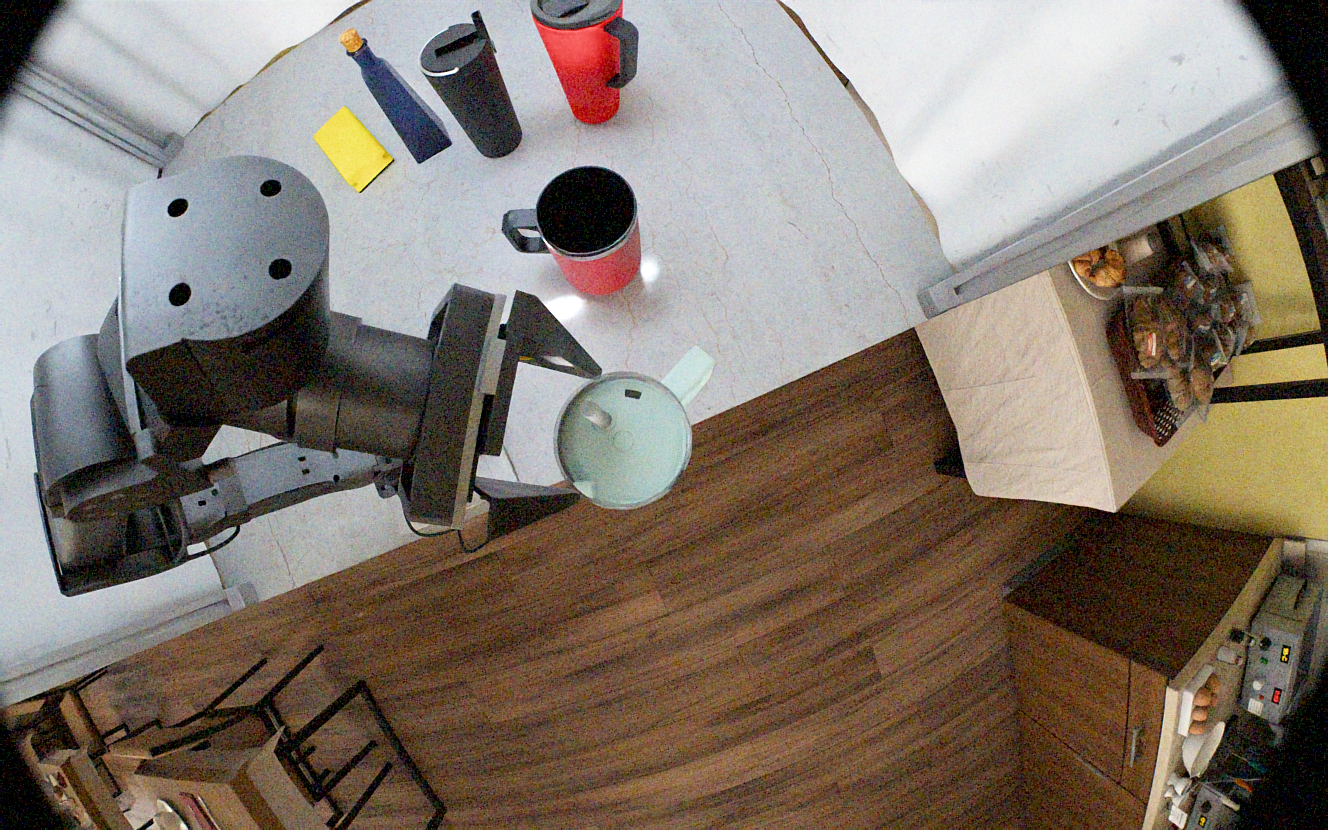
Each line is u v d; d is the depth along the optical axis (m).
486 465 0.556
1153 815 0.486
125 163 0.495
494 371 0.186
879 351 1.410
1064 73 0.258
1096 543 1.182
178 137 0.576
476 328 0.185
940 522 1.388
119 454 0.096
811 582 1.387
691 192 0.575
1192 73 0.138
